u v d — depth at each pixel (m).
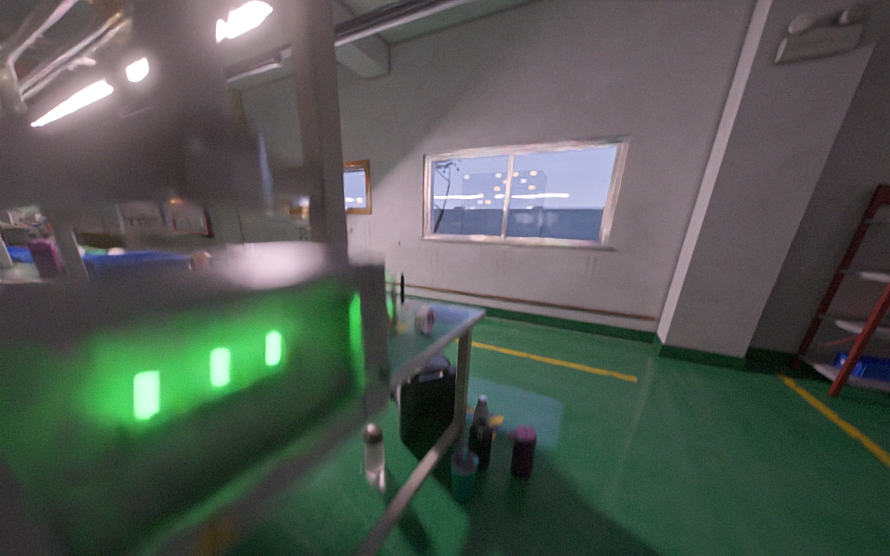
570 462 1.133
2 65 0.877
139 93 3.370
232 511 0.224
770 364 2.042
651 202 2.123
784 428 1.368
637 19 1.900
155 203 0.218
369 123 3.010
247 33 2.584
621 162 2.158
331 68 0.369
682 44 1.837
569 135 2.242
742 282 1.808
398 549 0.812
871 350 1.820
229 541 0.226
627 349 2.233
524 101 2.319
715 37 1.766
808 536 0.878
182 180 0.256
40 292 0.140
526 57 2.234
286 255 0.324
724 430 1.342
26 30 0.710
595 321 2.521
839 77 1.437
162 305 0.164
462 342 1.050
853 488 1.051
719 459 1.168
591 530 0.878
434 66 2.562
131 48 0.527
